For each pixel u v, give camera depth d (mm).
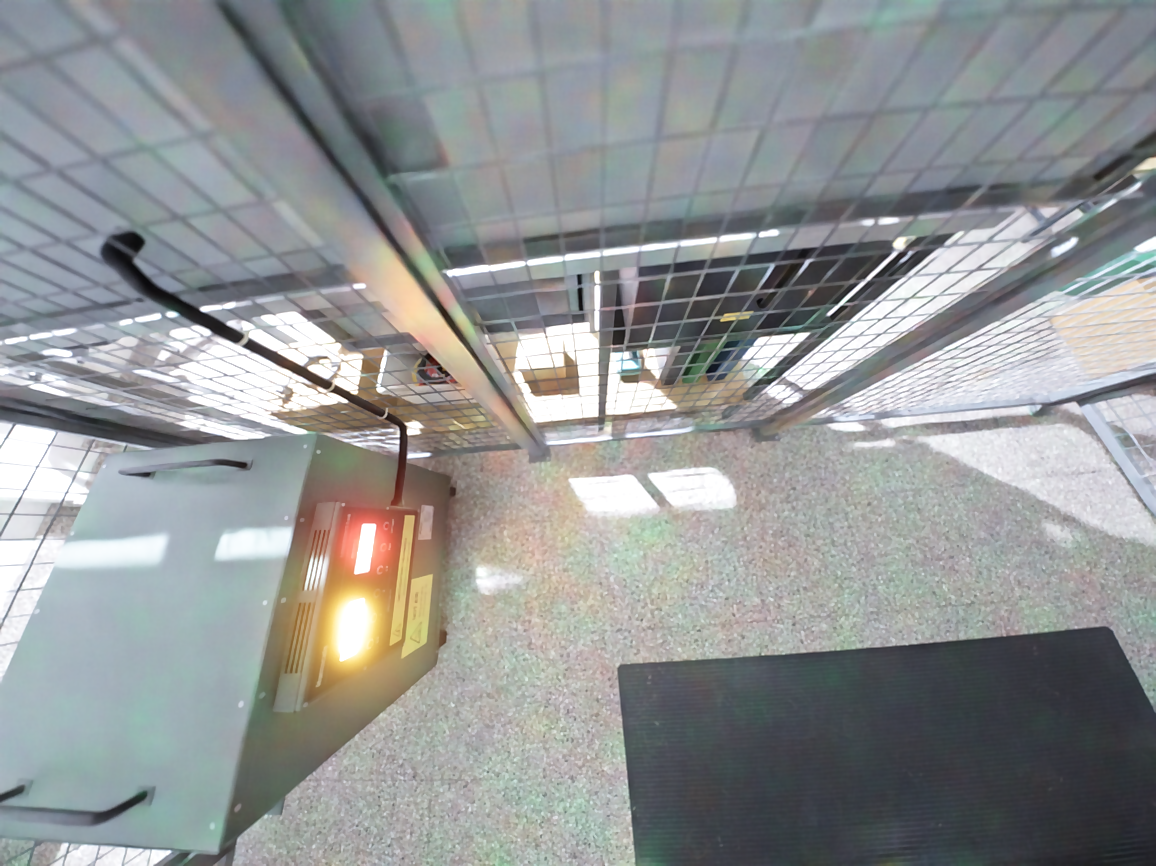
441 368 1091
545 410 1059
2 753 420
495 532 1108
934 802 747
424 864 802
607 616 979
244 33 165
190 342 1621
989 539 949
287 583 487
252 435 1362
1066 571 896
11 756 417
